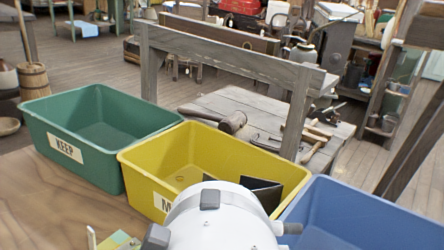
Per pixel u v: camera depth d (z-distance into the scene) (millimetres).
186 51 1017
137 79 3902
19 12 2399
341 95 4166
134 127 1052
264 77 898
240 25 4292
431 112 1287
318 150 1294
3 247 665
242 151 849
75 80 3670
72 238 696
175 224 186
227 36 1021
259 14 4099
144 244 151
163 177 887
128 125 1064
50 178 856
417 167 953
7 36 4789
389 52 2735
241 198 210
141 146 785
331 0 3792
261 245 161
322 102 3142
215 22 3714
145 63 1133
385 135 2981
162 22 1144
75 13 6695
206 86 3950
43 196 796
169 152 877
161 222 734
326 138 1354
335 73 2914
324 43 3316
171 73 4217
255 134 1315
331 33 2757
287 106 1651
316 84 824
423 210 2307
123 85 3695
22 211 749
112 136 1059
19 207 758
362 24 3540
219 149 891
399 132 3382
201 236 160
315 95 836
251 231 171
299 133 918
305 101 857
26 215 740
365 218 720
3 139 2518
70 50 4579
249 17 4159
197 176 920
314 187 752
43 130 868
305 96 851
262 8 4315
